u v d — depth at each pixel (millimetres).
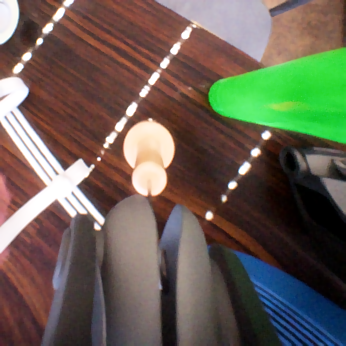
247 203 193
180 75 216
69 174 167
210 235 192
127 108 215
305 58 86
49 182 199
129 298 51
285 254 187
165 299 75
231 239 190
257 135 202
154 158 127
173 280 76
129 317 50
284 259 187
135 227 60
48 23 235
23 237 205
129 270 53
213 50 217
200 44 219
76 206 195
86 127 216
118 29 228
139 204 68
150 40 223
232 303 61
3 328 199
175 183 202
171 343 70
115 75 221
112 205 204
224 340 59
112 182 207
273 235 189
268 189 194
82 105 219
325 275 186
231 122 206
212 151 203
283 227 189
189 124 209
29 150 217
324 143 196
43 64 229
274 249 188
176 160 205
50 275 199
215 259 70
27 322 197
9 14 226
